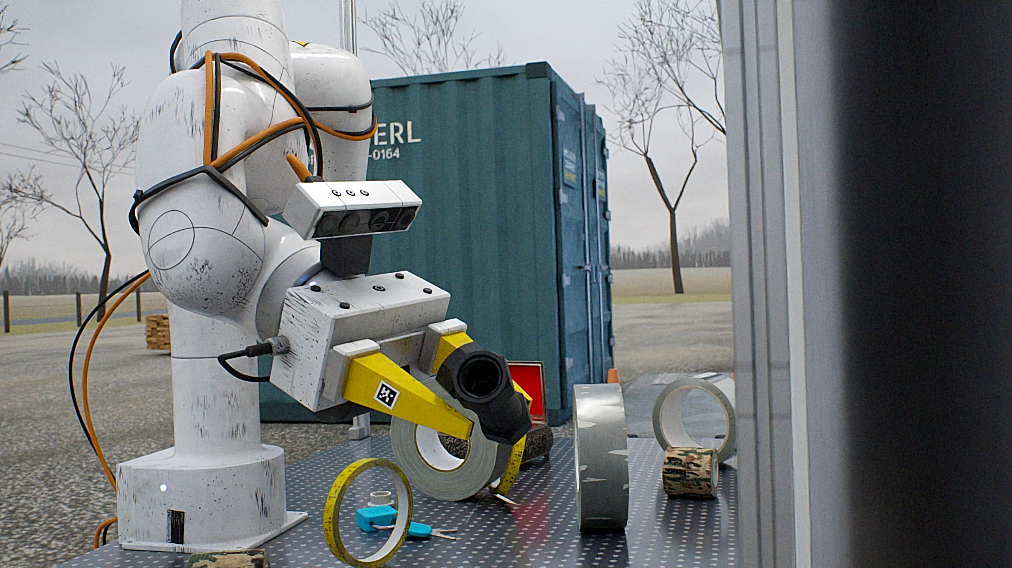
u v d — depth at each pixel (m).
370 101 0.792
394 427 0.972
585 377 7.023
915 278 0.625
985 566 0.453
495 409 0.445
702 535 0.788
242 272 0.536
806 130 1.693
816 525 1.784
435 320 0.570
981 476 0.457
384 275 0.573
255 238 0.544
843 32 1.011
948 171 0.510
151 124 0.562
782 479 0.321
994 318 0.423
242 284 0.539
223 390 0.815
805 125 1.716
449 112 6.405
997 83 0.403
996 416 0.425
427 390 0.486
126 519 0.816
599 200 8.142
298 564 0.745
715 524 0.821
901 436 0.707
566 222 6.631
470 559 0.743
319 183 0.519
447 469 0.946
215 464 0.805
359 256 0.549
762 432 0.327
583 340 7.142
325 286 0.528
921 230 0.597
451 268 6.419
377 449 1.257
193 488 0.789
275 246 0.559
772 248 0.321
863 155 0.881
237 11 0.640
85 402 0.883
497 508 0.908
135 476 0.802
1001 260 0.408
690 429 5.900
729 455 1.041
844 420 1.159
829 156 1.243
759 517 0.325
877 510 0.862
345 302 0.508
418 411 0.479
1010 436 0.402
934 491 0.580
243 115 0.575
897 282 0.703
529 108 6.248
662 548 0.754
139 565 0.754
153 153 0.554
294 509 0.931
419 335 0.553
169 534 0.793
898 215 0.687
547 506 0.909
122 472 0.817
